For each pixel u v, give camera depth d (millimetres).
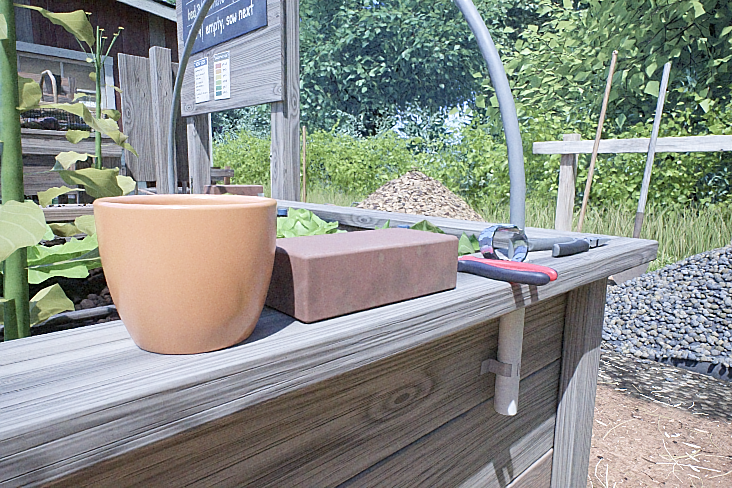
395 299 431
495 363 685
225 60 2156
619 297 2317
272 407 436
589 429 917
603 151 3187
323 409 481
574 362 853
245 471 425
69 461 239
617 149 3122
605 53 6549
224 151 13960
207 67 2295
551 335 838
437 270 465
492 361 688
